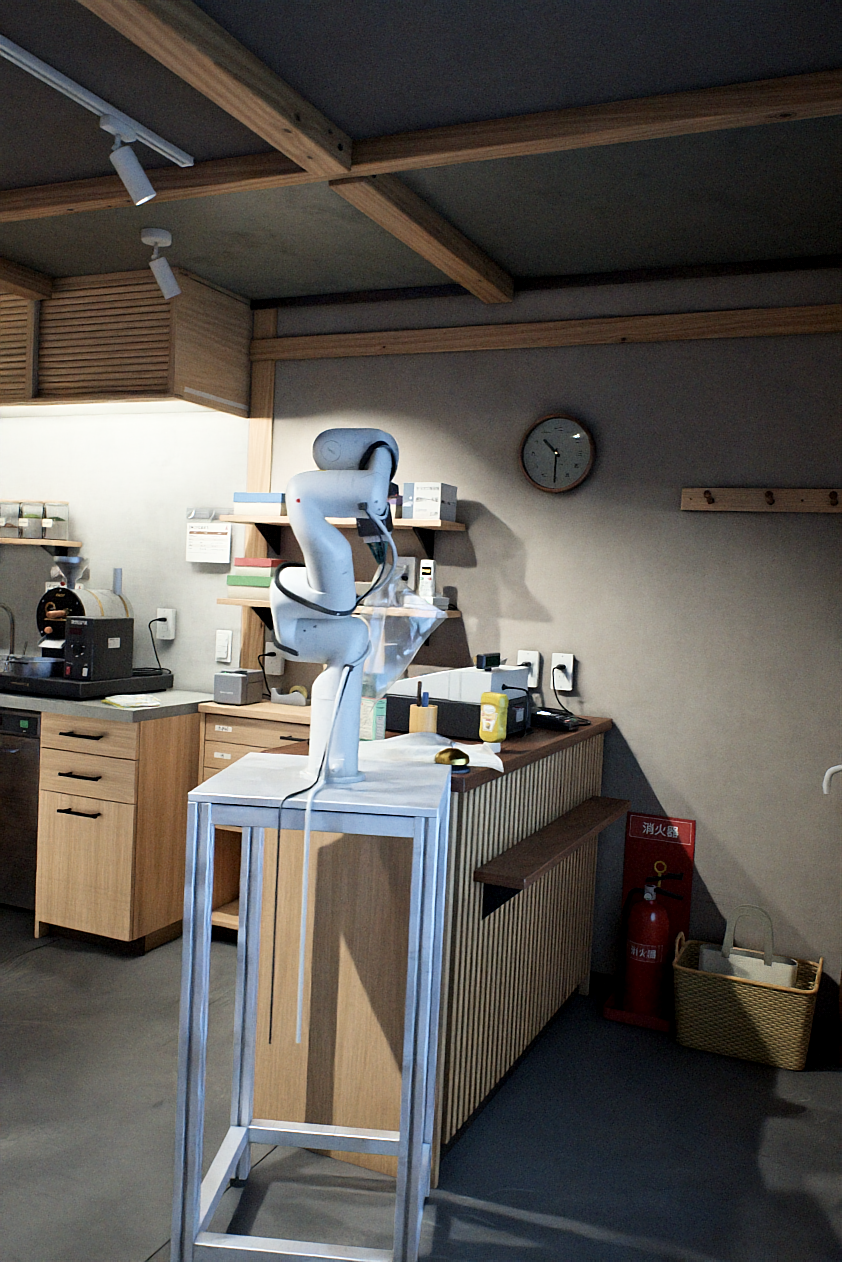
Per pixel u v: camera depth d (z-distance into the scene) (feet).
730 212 9.203
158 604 13.719
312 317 12.652
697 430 10.817
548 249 10.447
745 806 10.721
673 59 6.624
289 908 8.011
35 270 12.086
